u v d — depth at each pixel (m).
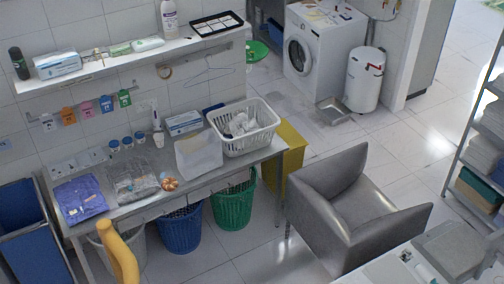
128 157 3.246
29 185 3.157
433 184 4.239
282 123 3.966
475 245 2.631
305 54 4.754
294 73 5.186
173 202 3.101
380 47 4.707
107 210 2.916
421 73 4.927
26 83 2.641
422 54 4.743
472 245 2.631
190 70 3.326
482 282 2.586
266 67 5.563
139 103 3.232
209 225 3.925
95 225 2.836
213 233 3.867
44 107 2.946
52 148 3.146
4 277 2.989
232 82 3.581
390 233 3.057
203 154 3.263
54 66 2.642
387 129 4.771
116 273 2.856
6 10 2.514
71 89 2.964
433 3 4.368
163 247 3.772
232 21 3.115
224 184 3.249
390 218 3.069
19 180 3.114
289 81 5.363
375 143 4.625
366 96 4.751
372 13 4.728
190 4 3.026
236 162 3.207
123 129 3.339
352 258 2.994
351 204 3.432
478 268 2.534
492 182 3.606
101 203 2.911
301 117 4.910
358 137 4.688
